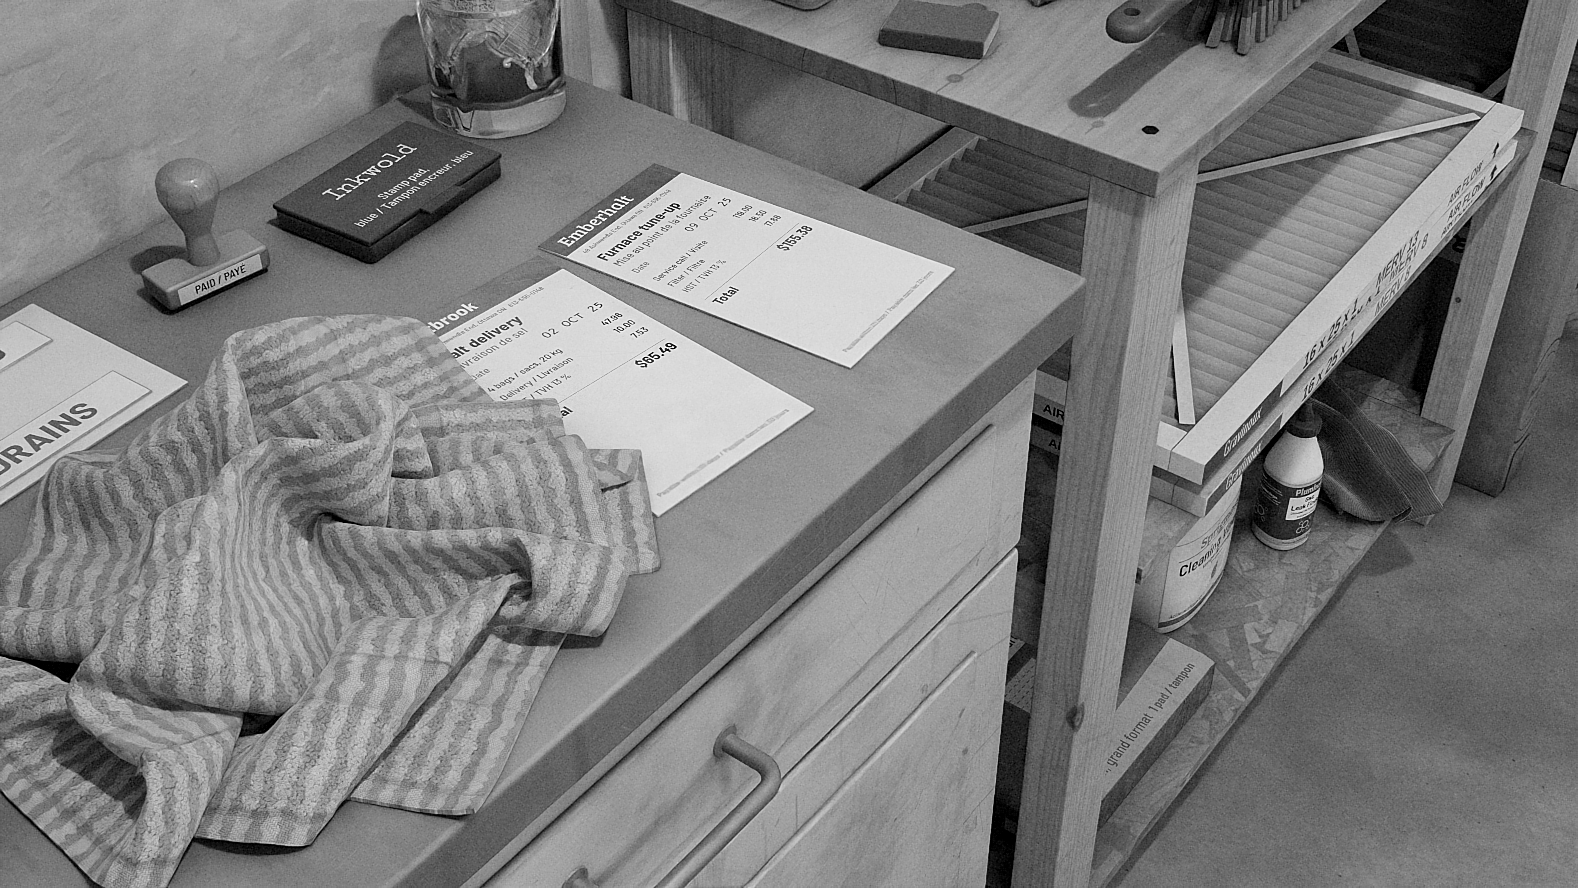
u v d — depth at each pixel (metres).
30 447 0.830
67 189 0.950
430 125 1.060
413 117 1.068
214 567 0.680
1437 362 1.948
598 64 1.265
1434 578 2.000
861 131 1.543
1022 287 0.930
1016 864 1.435
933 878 1.142
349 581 0.746
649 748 0.787
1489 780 1.779
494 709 0.707
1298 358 1.375
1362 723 1.838
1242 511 1.874
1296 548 1.831
